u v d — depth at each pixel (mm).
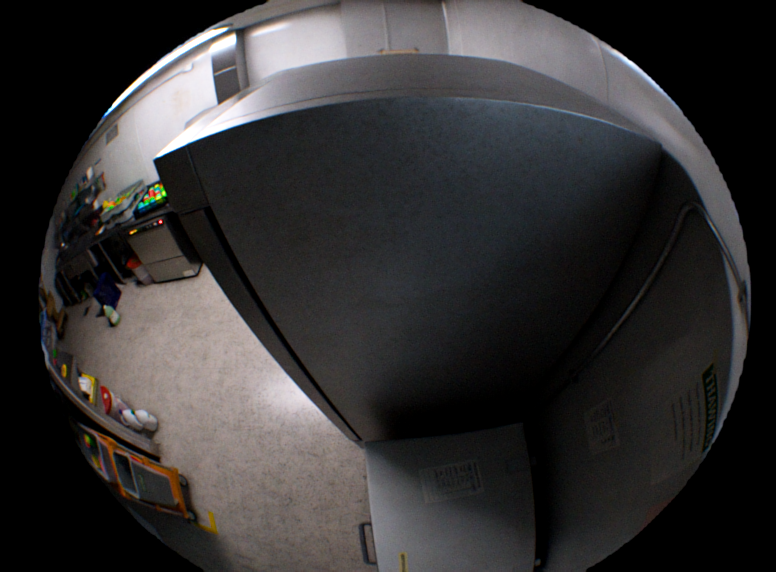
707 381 280
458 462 1029
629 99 334
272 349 702
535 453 1137
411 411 1133
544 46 503
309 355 729
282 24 1325
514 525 824
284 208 401
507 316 656
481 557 739
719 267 255
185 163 311
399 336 685
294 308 580
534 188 397
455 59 605
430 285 556
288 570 1189
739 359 159
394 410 1107
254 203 387
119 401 1824
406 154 352
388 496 960
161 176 314
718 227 232
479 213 433
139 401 2025
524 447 1036
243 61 1591
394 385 907
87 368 2188
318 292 548
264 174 353
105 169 1990
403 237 463
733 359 191
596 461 658
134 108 1480
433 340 710
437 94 293
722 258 240
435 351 753
